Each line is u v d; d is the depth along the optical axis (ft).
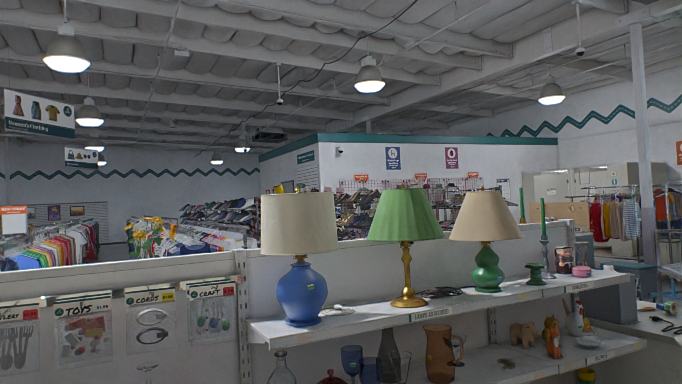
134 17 27.605
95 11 26.615
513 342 7.244
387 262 6.679
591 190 36.867
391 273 6.701
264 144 73.755
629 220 26.157
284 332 5.002
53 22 27.044
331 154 34.564
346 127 55.391
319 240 5.062
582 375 7.753
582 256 24.197
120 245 72.023
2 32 29.808
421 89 41.756
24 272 4.768
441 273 7.093
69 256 22.416
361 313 5.672
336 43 29.569
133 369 5.171
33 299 4.694
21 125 27.976
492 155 41.590
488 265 6.531
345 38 29.872
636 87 24.765
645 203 24.551
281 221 5.027
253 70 37.400
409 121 57.163
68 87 41.198
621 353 6.936
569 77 40.039
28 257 13.471
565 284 6.844
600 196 27.907
